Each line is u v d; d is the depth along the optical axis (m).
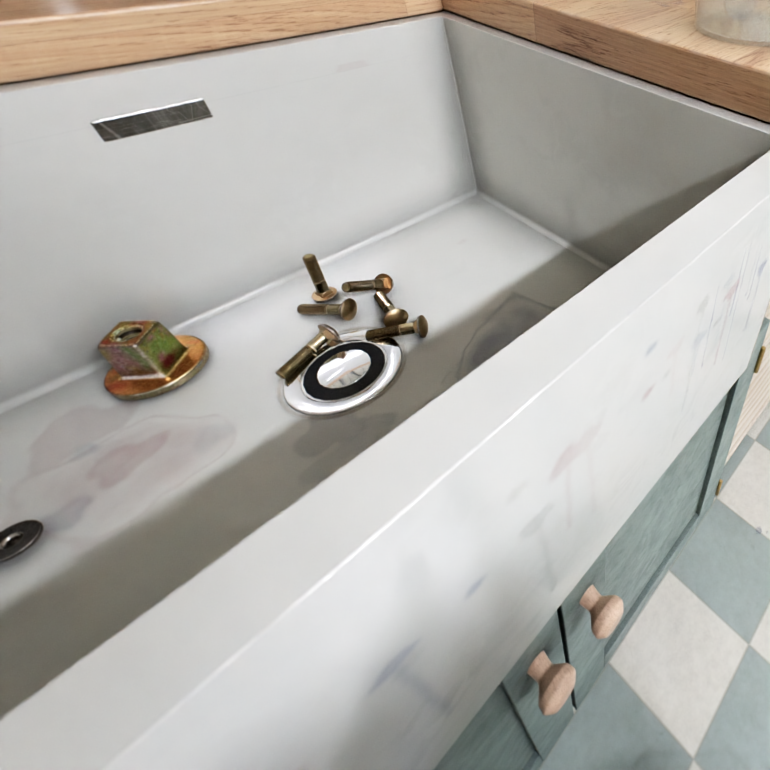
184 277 0.481
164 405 0.432
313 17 0.481
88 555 0.347
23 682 0.300
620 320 0.220
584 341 0.209
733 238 0.290
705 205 0.294
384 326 0.507
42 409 0.427
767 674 0.808
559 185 0.574
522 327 0.513
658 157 0.456
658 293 0.237
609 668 0.804
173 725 0.124
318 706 0.169
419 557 0.175
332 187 0.548
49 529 0.359
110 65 0.397
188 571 0.341
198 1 0.418
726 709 0.775
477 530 0.201
